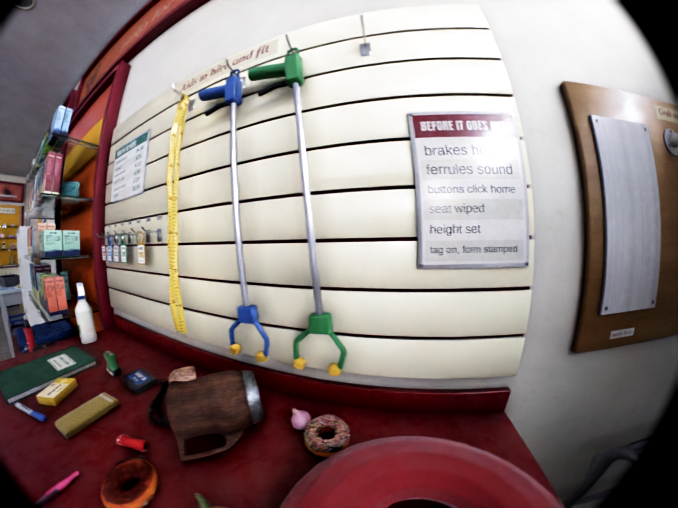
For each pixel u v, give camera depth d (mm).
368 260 378
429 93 329
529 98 280
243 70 458
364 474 194
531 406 289
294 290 425
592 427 222
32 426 169
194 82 512
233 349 427
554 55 242
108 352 423
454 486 157
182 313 488
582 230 261
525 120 288
